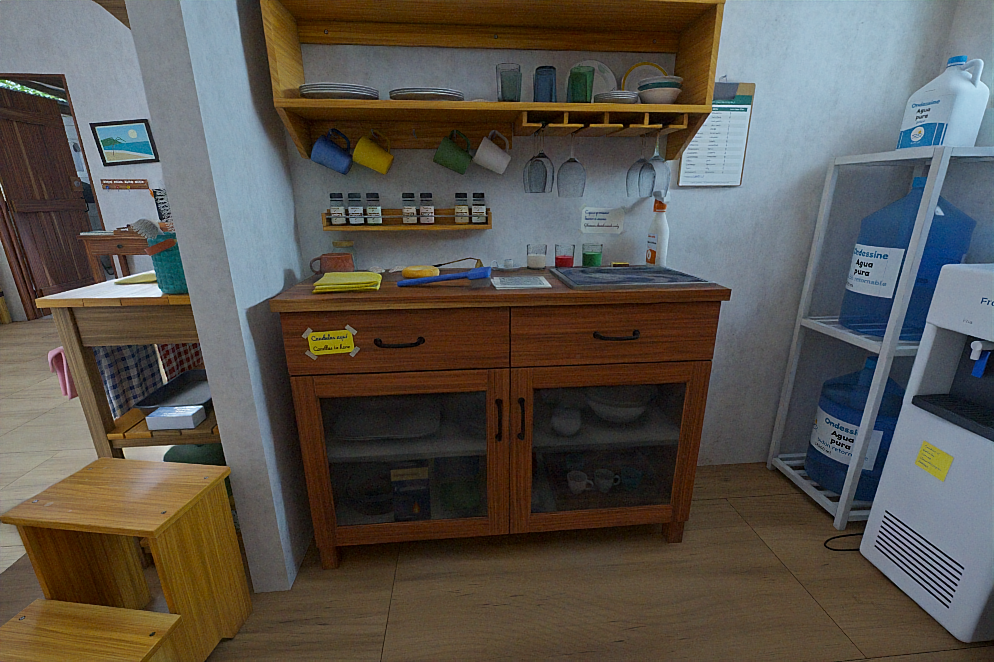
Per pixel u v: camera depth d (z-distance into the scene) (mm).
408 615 1197
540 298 1115
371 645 1117
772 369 1747
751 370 1740
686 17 1233
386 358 1140
